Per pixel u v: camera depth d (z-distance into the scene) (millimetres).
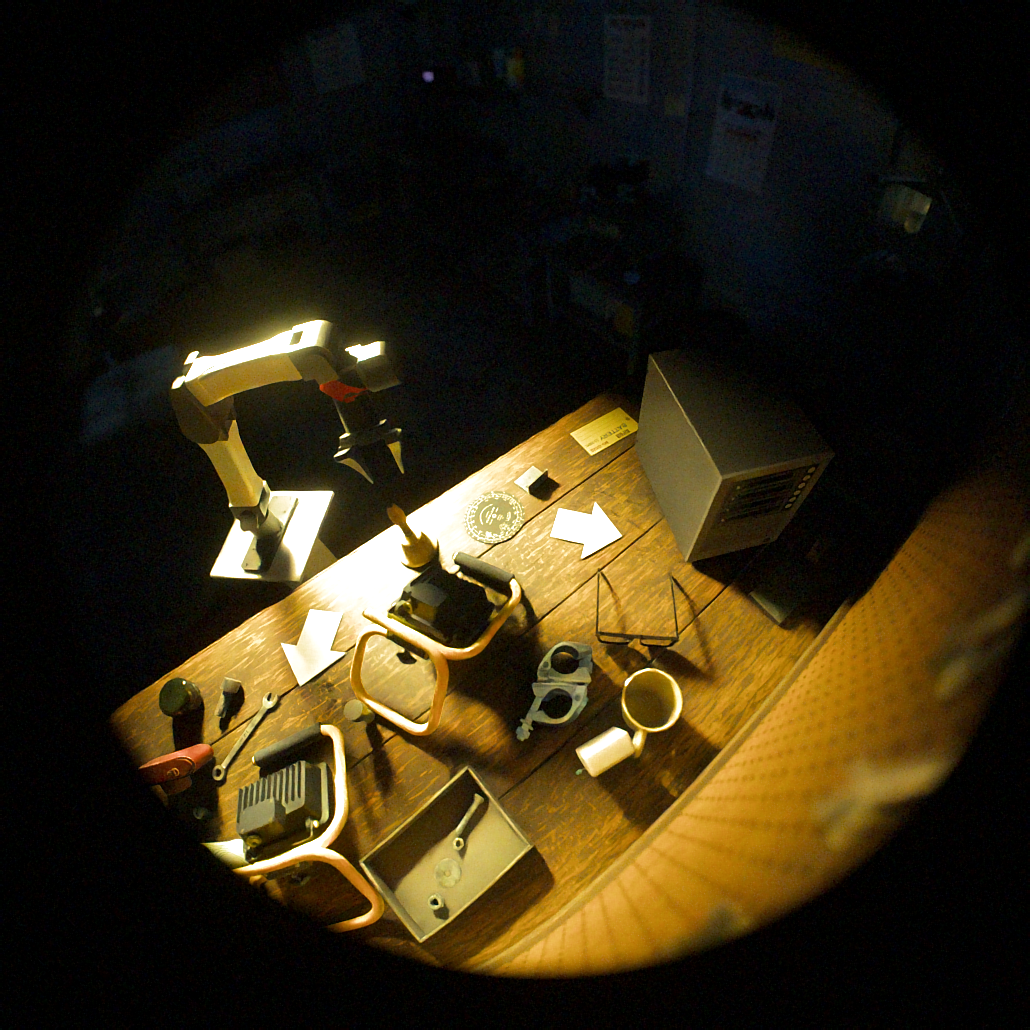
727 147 1801
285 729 669
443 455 2218
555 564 833
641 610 768
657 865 364
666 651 722
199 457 2324
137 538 2001
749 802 316
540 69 2312
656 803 587
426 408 2442
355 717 622
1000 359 1113
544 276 2915
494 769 628
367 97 3333
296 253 3407
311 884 526
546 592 800
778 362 1158
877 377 1837
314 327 643
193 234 3133
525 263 2515
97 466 2348
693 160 1967
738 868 225
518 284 2869
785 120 1545
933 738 162
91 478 2289
